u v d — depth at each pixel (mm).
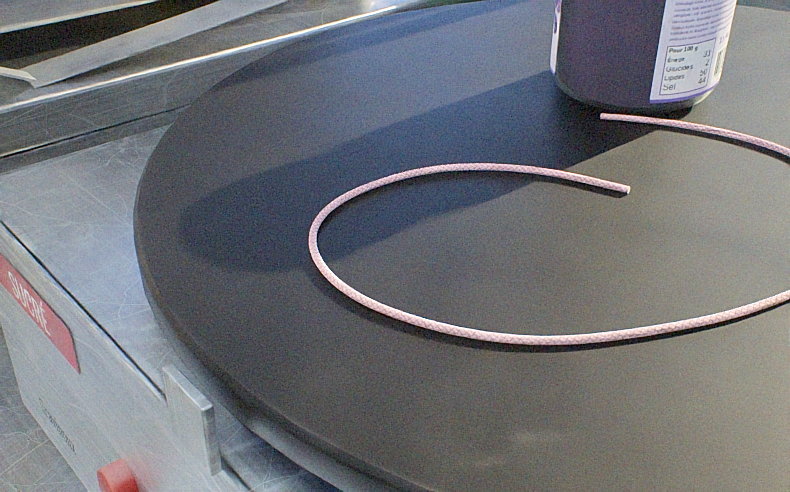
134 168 433
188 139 393
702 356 276
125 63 602
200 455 278
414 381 266
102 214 398
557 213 344
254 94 432
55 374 405
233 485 275
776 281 308
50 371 411
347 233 332
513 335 279
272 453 283
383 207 347
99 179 424
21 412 509
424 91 436
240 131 400
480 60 467
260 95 431
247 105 422
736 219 340
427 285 305
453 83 443
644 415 255
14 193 413
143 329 333
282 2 649
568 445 245
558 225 337
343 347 278
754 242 328
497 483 234
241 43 633
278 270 312
